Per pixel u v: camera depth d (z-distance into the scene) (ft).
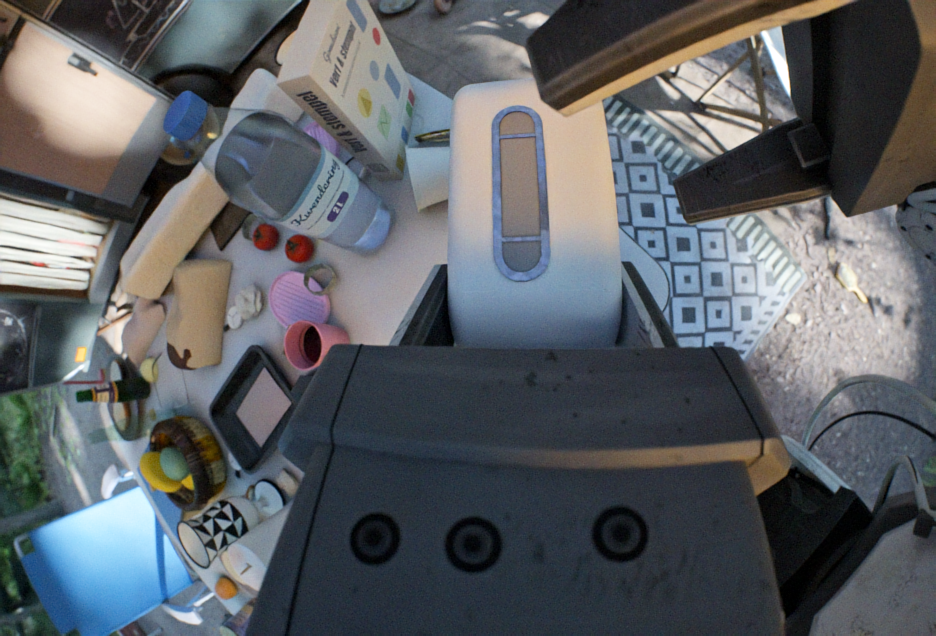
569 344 0.339
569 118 0.322
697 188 0.356
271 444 1.585
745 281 3.229
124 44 1.747
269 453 1.468
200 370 1.699
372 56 1.011
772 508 0.765
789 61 0.193
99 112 1.937
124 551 2.284
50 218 2.228
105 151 2.325
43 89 1.107
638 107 3.374
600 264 0.312
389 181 1.523
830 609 0.288
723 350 0.180
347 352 0.222
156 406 1.791
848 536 0.453
